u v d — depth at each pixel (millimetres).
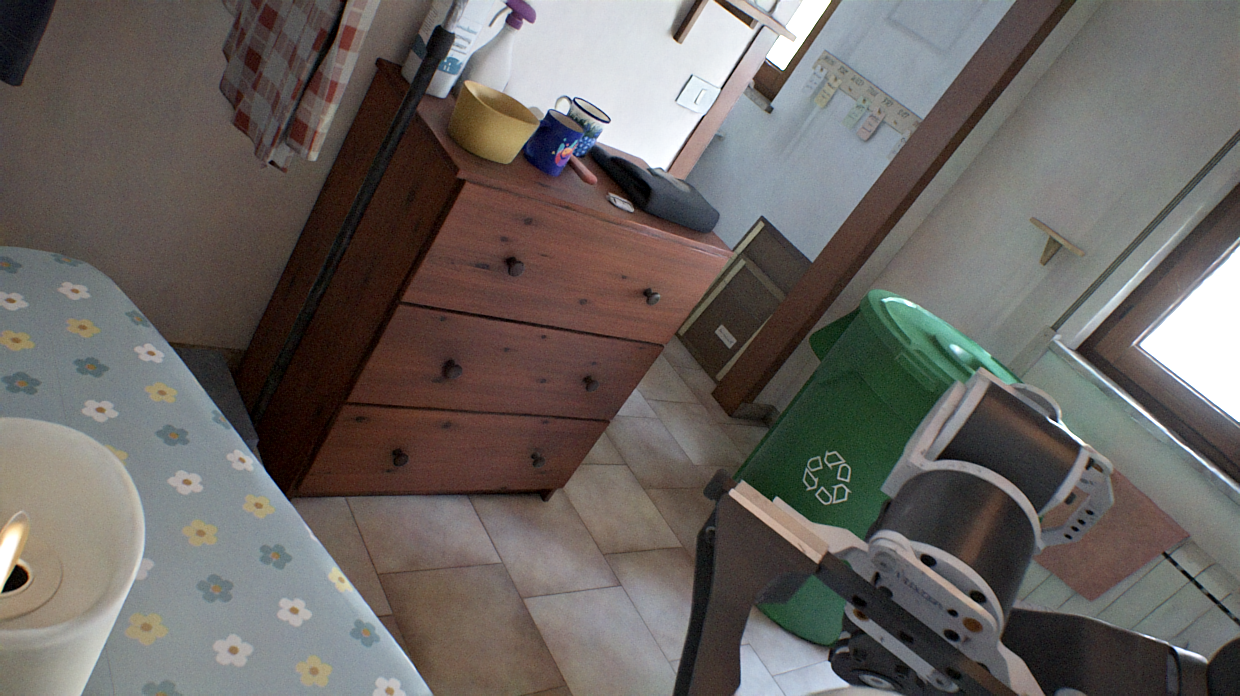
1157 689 488
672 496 2697
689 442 3047
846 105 3439
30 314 626
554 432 2080
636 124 2151
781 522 321
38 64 1414
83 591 335
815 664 2407
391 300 1570
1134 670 495
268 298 1946
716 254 1939
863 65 3404
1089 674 495
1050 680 502
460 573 1937
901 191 2988
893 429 2188
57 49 1413
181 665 484
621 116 2109
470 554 2002
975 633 306
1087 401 2719
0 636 287
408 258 1542
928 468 354
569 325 1840
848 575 320
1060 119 2864
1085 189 2787
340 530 1843
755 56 2189
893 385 2173
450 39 1405
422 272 1536
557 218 1614
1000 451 361
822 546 319
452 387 1784
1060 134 2859
